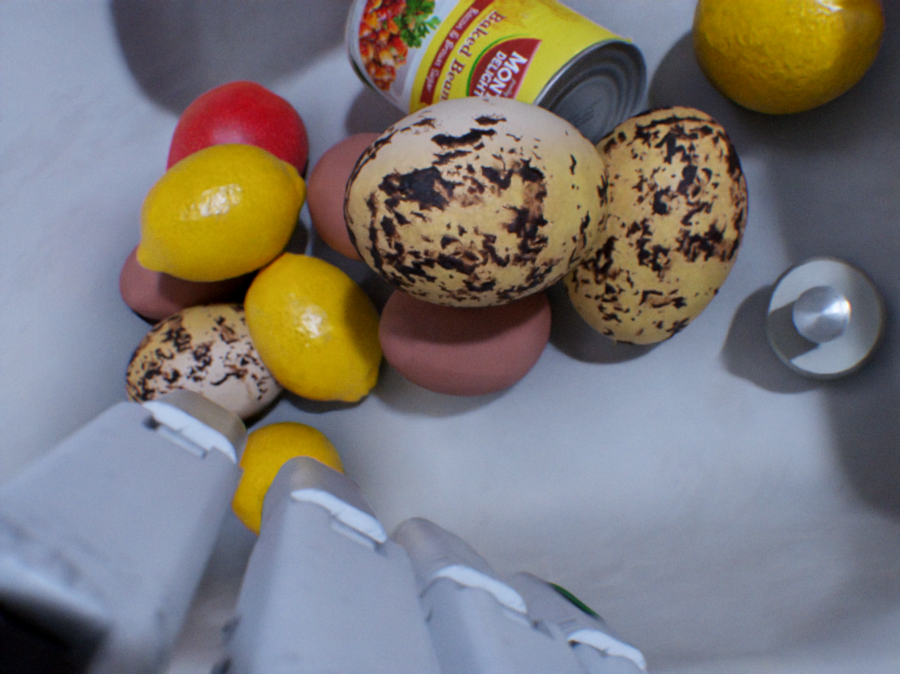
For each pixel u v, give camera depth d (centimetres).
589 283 24.4
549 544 27.5
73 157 37.8
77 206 37.5
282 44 40.5
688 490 26.5
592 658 7.9
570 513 28.9
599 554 25.0
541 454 30.9
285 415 39.4
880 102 23.4
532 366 28.5
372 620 5.3
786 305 23.0
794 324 22.8
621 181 22.4
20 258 34.2
